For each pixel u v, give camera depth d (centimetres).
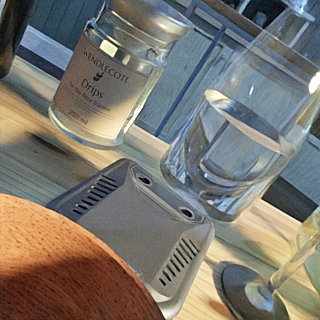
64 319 13.3
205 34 204.0
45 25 260.7
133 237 18.0
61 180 24.1
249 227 33.1
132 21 24.9
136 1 23.7
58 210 17.2
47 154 25.5
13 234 13.1
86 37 26.3
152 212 20.6
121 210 19.2
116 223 18.1
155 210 20.9
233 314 22.6
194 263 19.5
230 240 29.5
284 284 28.5
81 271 13.4
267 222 36.1
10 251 13.2
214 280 24.3
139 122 230.8
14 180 21.7
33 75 34.3
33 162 24.0
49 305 13.4
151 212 20.6
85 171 26.4
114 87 26.5
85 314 13.2
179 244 19.8
